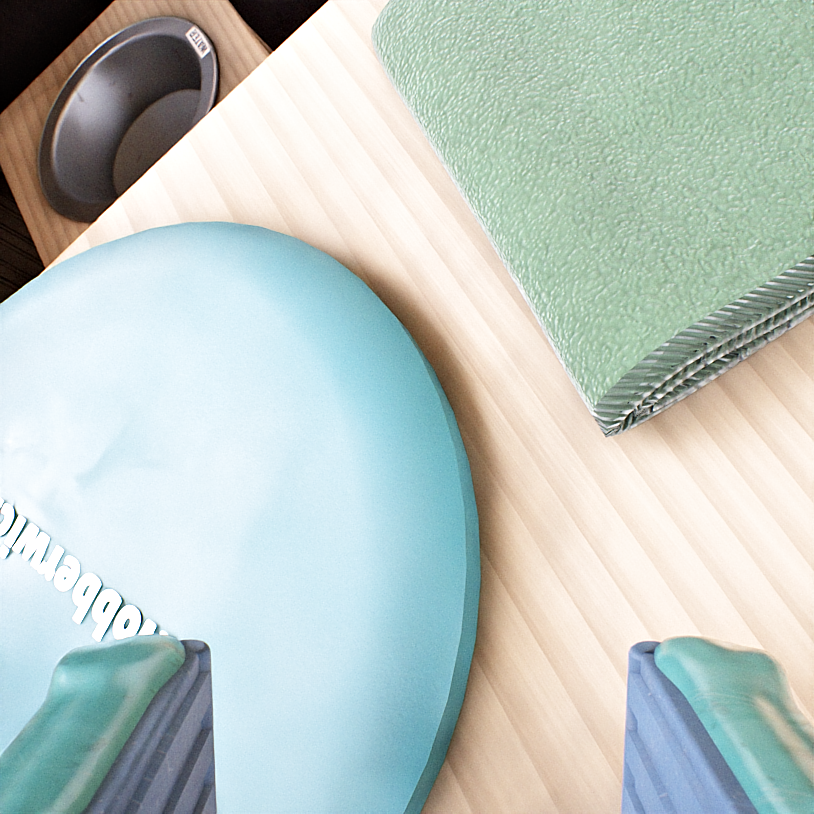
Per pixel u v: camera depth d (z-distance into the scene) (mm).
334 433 238
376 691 215
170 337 271
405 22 283
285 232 296
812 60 227
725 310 213
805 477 209
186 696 89
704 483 218
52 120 969
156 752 79
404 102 282
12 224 1185
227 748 224
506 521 236
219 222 293
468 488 238
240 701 226
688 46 243
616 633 217
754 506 212
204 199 315
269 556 235
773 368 219
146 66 976
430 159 280
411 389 241
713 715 80
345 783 212
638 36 250
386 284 273
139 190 331
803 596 202
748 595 207
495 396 248
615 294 224
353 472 232
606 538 224
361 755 213
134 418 267
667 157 235
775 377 219
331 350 248
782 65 230
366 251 280
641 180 235
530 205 244
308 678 221
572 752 213
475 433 247
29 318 300
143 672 87
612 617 218
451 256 267
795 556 205
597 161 240
